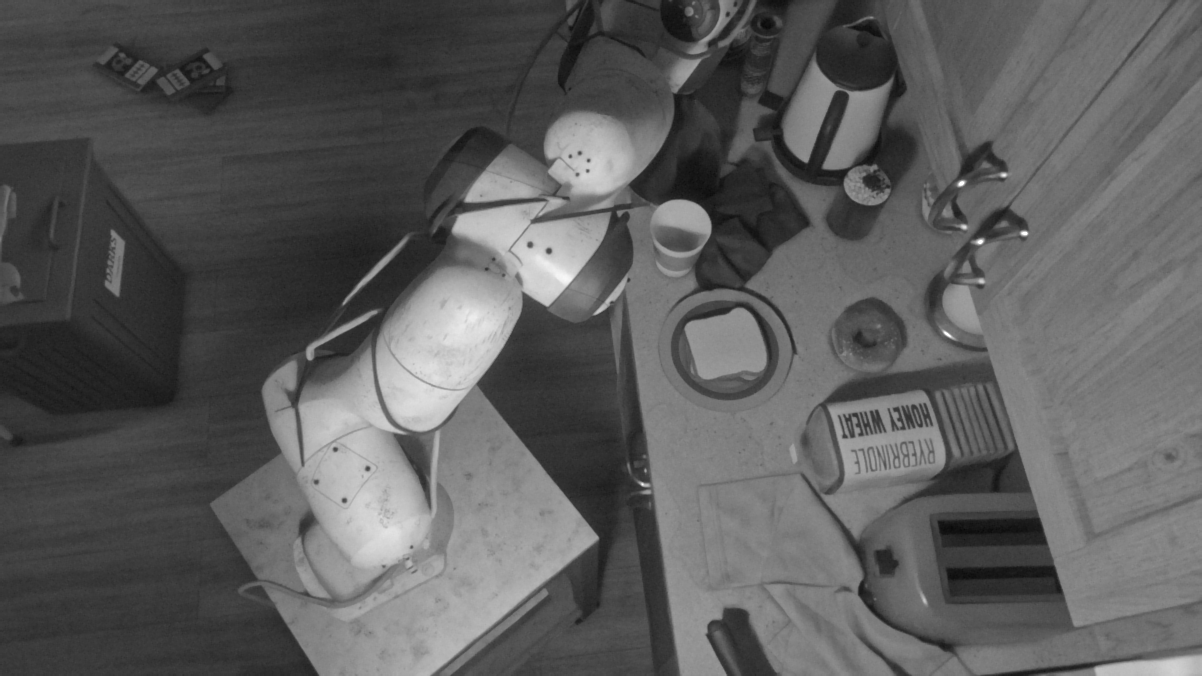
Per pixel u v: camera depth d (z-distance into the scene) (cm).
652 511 162.0
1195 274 61.0
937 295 143.2
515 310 84.7
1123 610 72.8
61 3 285.1
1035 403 82.7
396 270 248.6
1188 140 61.1
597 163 86.3
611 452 228.4
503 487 132.2
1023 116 79.6
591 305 87.6
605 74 91.3
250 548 128.7
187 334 240.9
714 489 132.0
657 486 132.4
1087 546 77.0
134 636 211.0
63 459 227.5
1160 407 65.9
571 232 86.0
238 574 216.5
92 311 193.0
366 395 88.2
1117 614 73.6
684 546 129.0
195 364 237.6
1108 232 70.3
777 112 155.8
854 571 123.5
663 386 138.5
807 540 128.9
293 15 283.6
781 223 148.7
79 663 208.7
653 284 145.3
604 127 85.5
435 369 84.6
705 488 132.1
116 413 232.3
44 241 187.5
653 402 137.4
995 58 83.6
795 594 124.8
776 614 125.3
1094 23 68.6
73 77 273.9
